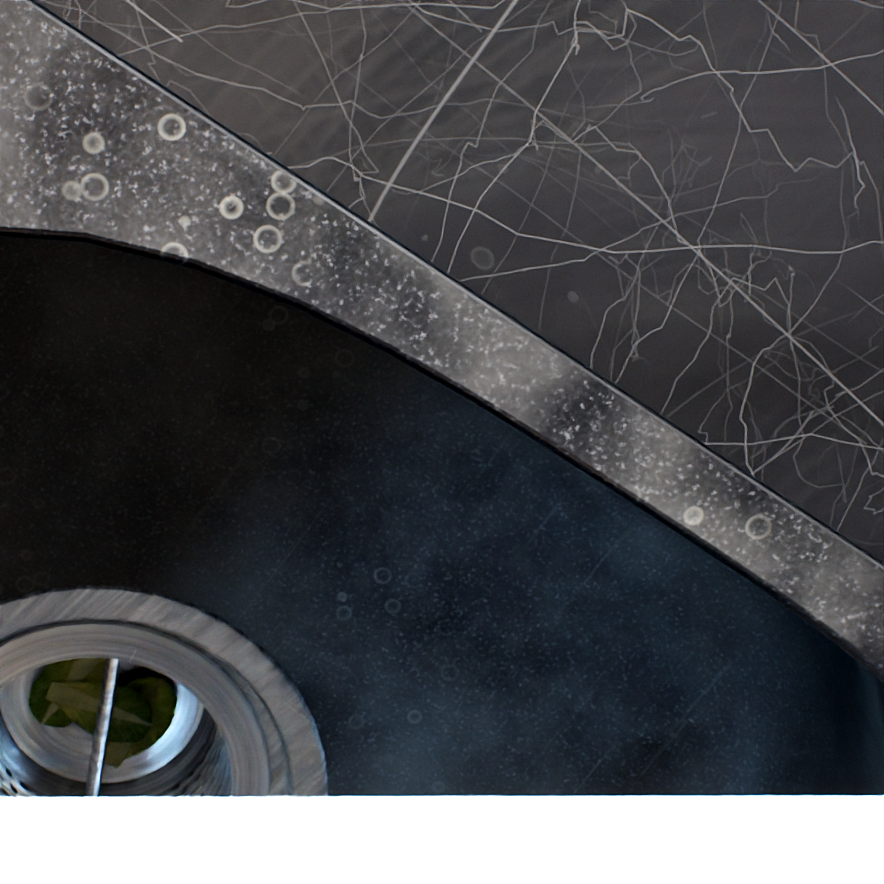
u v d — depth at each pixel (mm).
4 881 54
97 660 820
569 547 746
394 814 58
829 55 494
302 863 55
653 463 521
